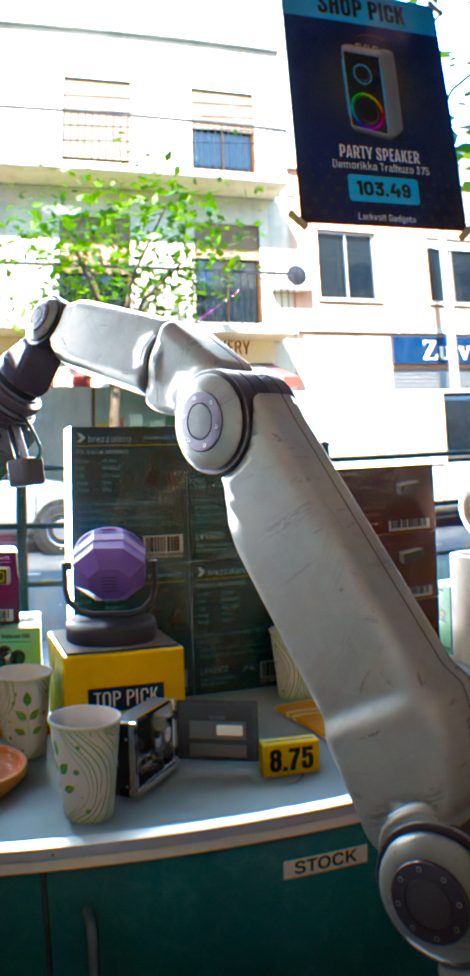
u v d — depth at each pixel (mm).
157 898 666
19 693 874
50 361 674
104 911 649
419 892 313
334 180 1616
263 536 440
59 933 633
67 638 962
